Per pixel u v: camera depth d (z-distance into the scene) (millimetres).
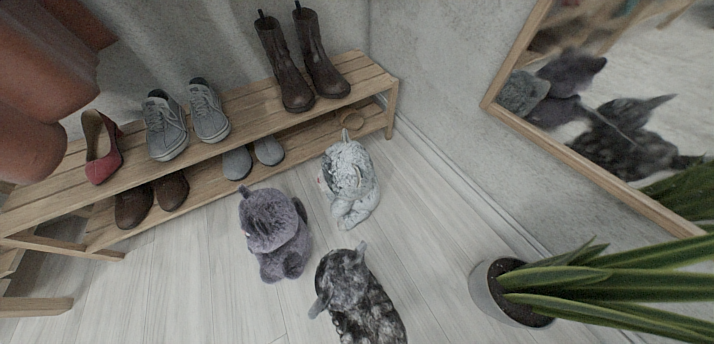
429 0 520
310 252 655
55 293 646
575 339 485
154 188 723
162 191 655
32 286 664
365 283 392
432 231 663
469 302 544
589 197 387
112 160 531
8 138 246
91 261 698
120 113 654
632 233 353
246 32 651
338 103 631
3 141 242
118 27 522
